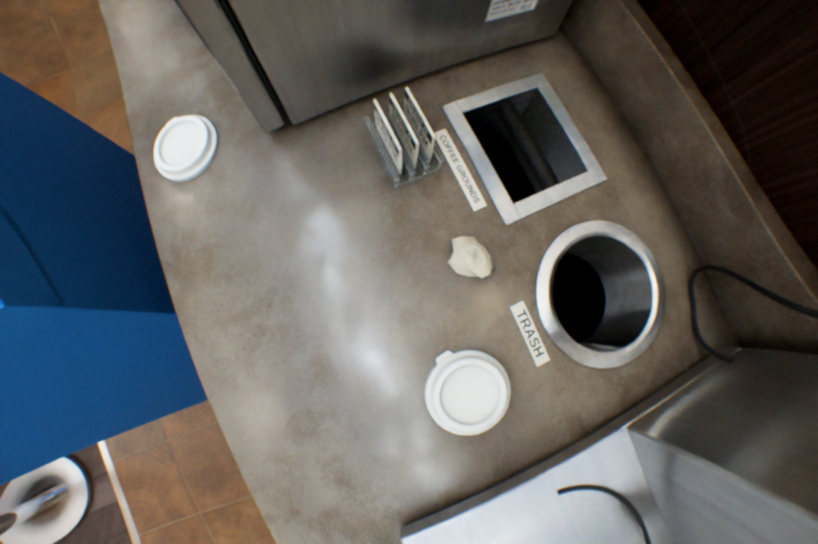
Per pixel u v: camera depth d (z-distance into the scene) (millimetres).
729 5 275
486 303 391
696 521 264
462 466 364
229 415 373
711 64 303
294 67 318
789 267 295
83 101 1440
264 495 359
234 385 378
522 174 673
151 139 425
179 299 393
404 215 406
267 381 379
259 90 326
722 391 291
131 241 591
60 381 423
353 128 423
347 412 374
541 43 443
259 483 362
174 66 443
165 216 409
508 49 441
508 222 402
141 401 732
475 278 395
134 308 457
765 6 259
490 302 391
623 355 377
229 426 371
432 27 340
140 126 429
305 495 360
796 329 311
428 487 361
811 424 220
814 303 290
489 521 321
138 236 633
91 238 473
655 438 284
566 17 427
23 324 303
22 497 1155
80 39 1495
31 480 1163
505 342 384
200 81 437
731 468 212
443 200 408
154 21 457
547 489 325
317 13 267
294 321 389
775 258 303
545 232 402
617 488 323
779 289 311
